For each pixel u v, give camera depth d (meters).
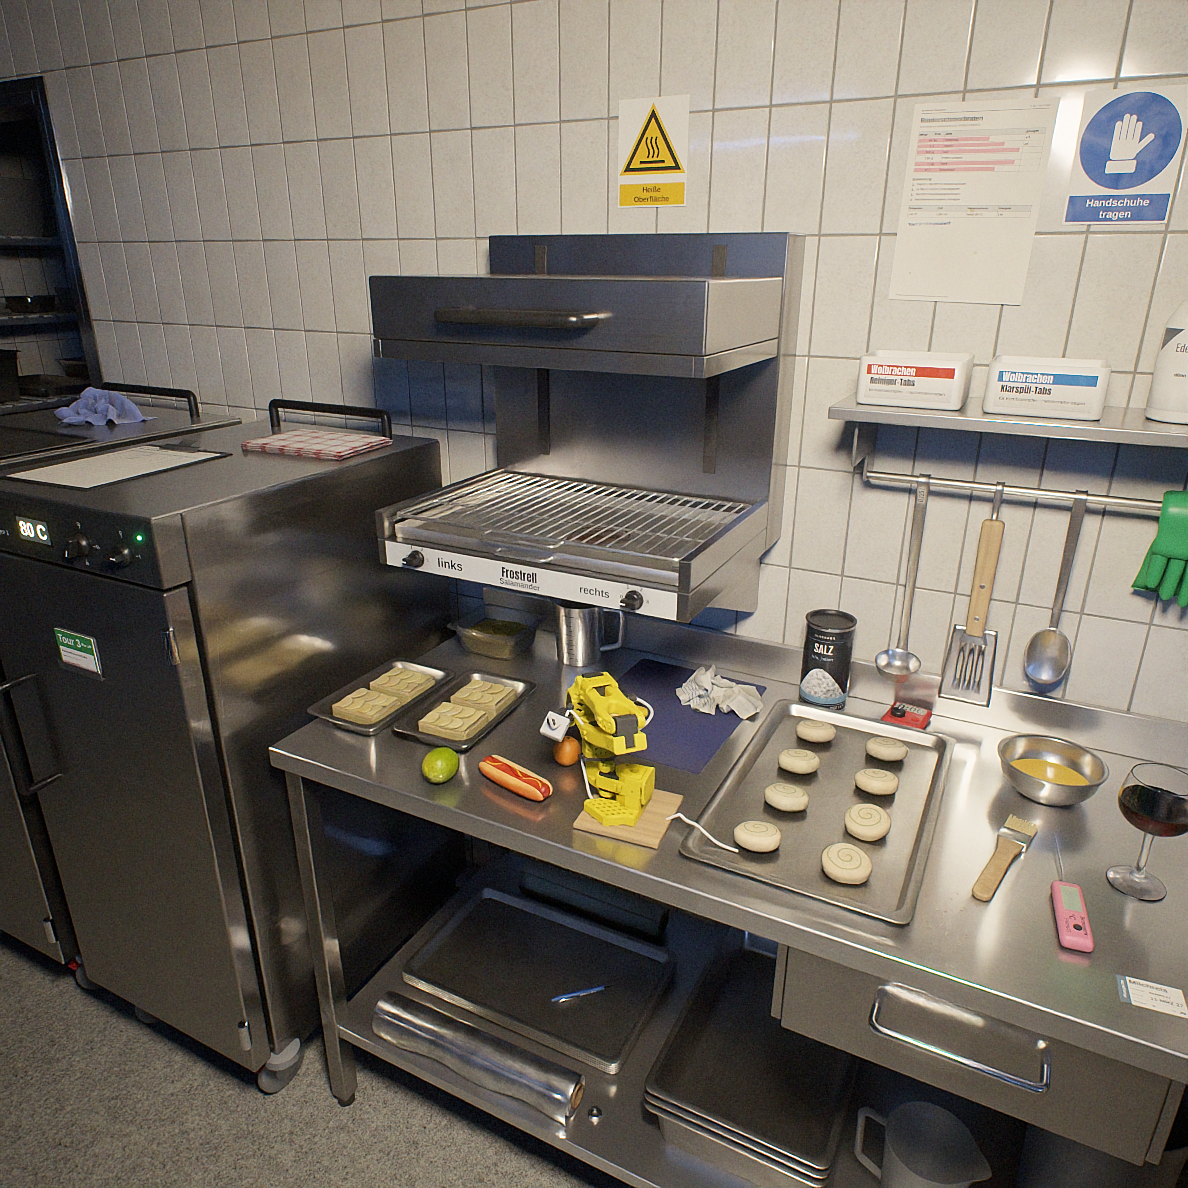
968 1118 1.597
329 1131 1.811
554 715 1.340
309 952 1.810
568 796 1.400
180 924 1.674
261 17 1.886
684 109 1.541
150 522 1.317
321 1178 1.719
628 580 1.337
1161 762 1.497
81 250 2.390
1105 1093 1.017
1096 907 1.163
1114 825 1.333
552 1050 1.731
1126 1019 0.990
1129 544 1.440
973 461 1.510
